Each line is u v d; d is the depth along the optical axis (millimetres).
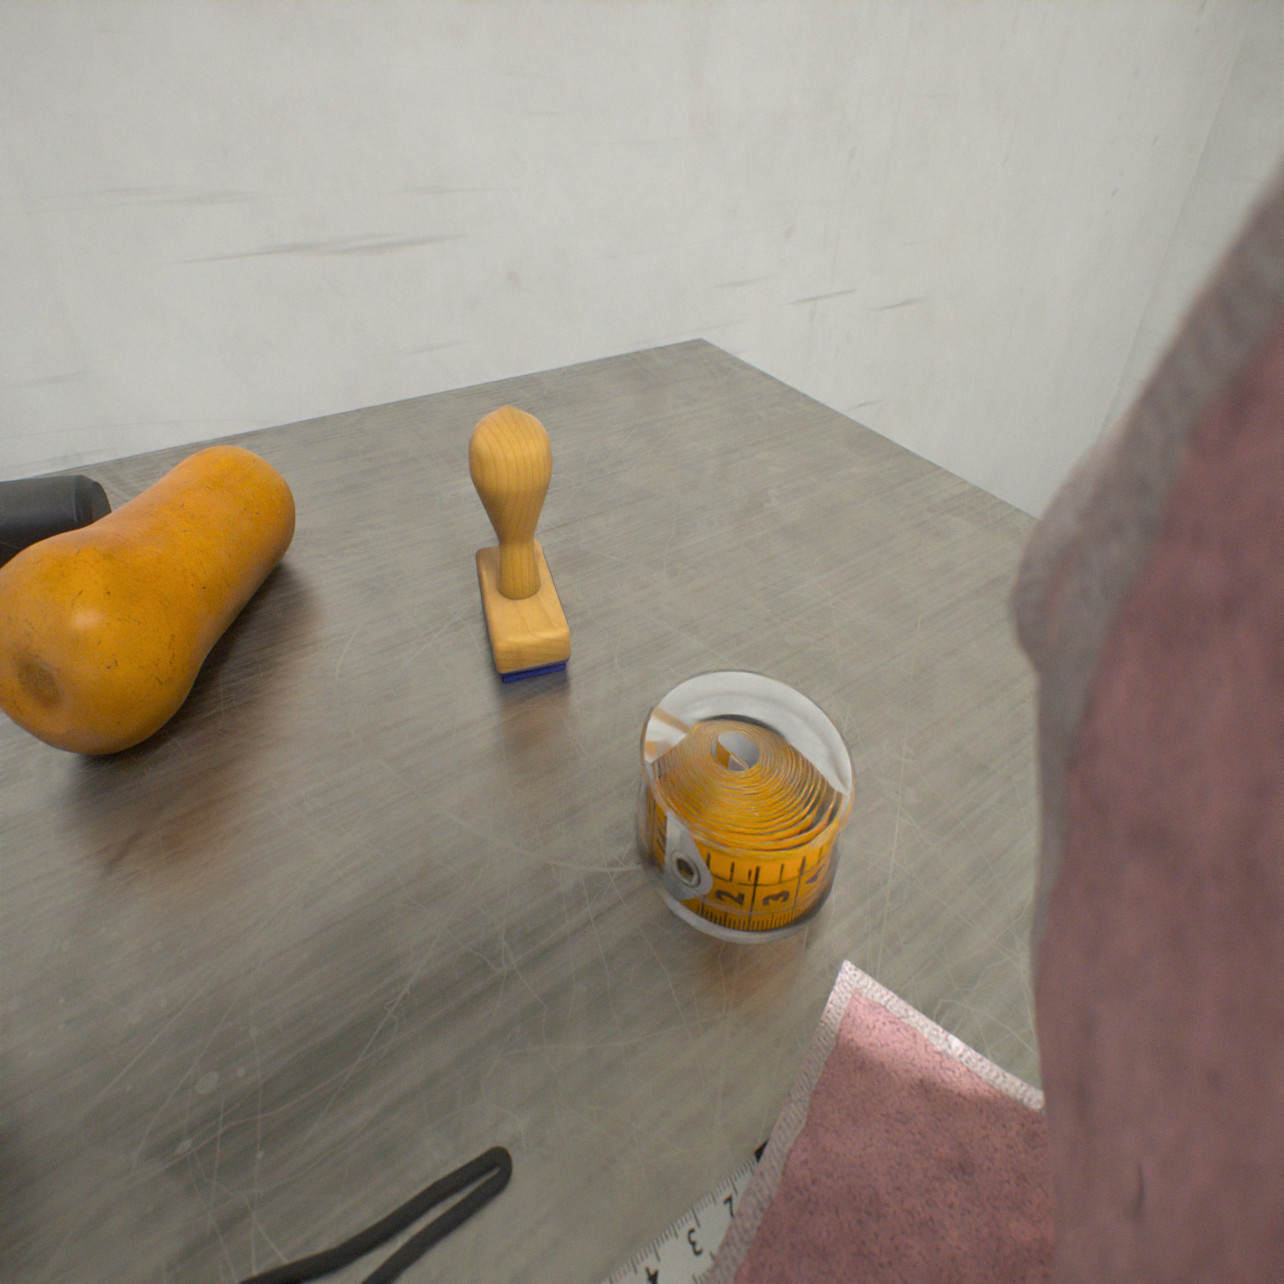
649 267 531
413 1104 156
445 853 204
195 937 182
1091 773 54
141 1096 155
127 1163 146
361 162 394
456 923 188
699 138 510
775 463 407
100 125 327
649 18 453
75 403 365
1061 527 58
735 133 526
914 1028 170
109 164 335
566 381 493
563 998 174
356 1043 165
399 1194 144
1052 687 55
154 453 386
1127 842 52
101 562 204
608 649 276
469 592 301
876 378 750
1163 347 1054
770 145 548
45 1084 156
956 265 749
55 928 183
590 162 470
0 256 326
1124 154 850
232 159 361
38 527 281
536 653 254
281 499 290
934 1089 160
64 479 289
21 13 299
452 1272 135
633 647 277
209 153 354
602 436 426
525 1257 137
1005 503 381
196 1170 145
